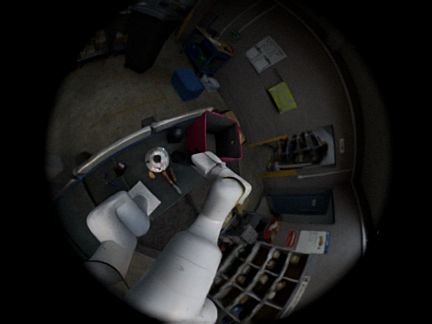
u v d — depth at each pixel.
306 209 2.070
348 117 0.695
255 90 1.758
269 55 1.133
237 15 0.750
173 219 0.583
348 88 0.471
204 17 1.019
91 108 0.544
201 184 0.745
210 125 0.707
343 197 0.873
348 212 0.579
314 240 0.753
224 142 0.783
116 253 0.063
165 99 1.394
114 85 0.774
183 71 1.340
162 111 1.344
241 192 0.228
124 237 0.112
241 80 1.811
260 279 0.573
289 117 1.588
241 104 2.147
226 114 1.127
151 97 1.230
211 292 0.542
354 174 0.814
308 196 1.770
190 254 0.075
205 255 0.080
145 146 0.516
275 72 1.290
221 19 0.955
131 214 0.194
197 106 1.807
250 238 1.034
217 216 0.216
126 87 0.929
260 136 2.248
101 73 0.534
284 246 1.032
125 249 0.090
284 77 1.241
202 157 0.374
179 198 0.596
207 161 0.356
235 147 0.692
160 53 1.331
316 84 0.910
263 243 1.113
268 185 2.761
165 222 0.529
